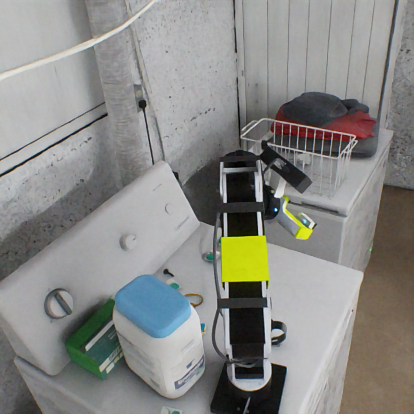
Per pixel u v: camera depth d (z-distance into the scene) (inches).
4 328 40.35
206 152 95.98
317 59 103.15
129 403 38.22
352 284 47.65
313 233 69.97
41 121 55.73
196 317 36.13
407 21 102.14
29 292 40.35
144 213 51.73
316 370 39.47
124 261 48.72
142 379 40.06
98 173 68.52
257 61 99.88
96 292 45.59
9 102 51.19
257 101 105.00
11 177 54.77
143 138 76.25
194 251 54.15
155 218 52.91
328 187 68.76
